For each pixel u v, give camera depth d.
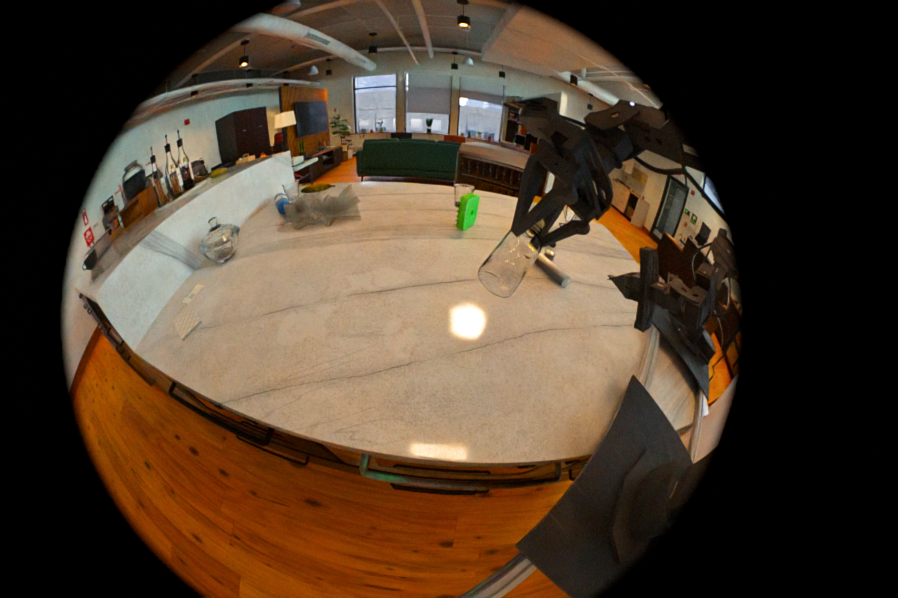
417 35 2.249
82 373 0.852
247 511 0.741
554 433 0.290
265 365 0.371
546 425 0.301
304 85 3.861
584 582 0.083
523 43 1.166
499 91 3.997
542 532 0.167
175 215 0.449
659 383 0.312
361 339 0.414
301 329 0.427
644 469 0.172
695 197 1.510
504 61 2.163
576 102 3.327
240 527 0.665
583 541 0.139
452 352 0.396
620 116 0.085
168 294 0.491
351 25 1.617
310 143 4.072
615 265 0.639
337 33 1.880
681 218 2.316
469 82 3.992
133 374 1.134
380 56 3.578
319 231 0.691
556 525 0.169
